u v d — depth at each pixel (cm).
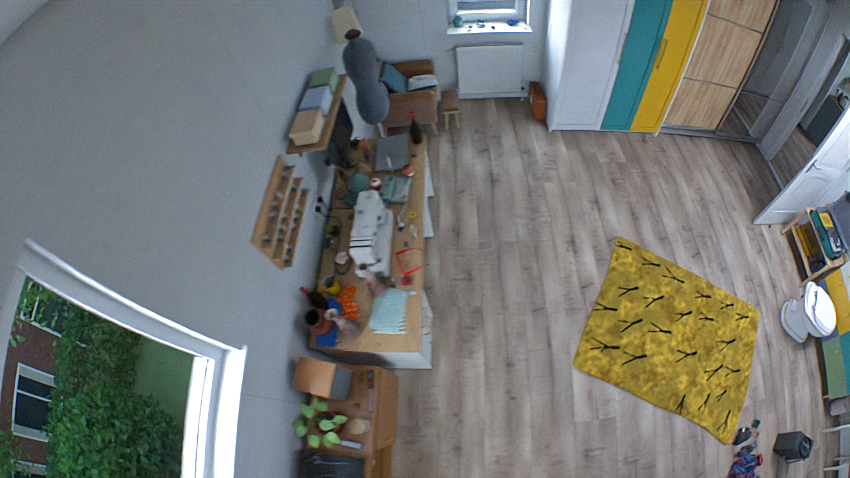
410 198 212.8
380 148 235.2
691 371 191.7
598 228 264.5
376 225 179.8
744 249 226.7
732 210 247.9
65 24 37.9
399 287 184.6
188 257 96.0
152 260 79.8
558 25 237.7
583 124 307.2
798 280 195.0
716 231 241.7
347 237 205.4
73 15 39.3
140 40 65.6
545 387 212.3
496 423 205.9
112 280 64.2
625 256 247.1
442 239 281.2
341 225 210.4
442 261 271.5
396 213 208.7
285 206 162.9
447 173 314.6
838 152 121.8
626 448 178.4
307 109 168.6
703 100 253.8
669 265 236.0
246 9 116.9
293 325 166.6
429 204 300.2
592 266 249.4
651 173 283.2
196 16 87.5
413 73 326.5
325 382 146.5
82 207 54.8
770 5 132.0
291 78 166.9
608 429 188.4
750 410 160.5
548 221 274.9
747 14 153.1
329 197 224.8
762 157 271.1
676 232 249.6
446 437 206.1
